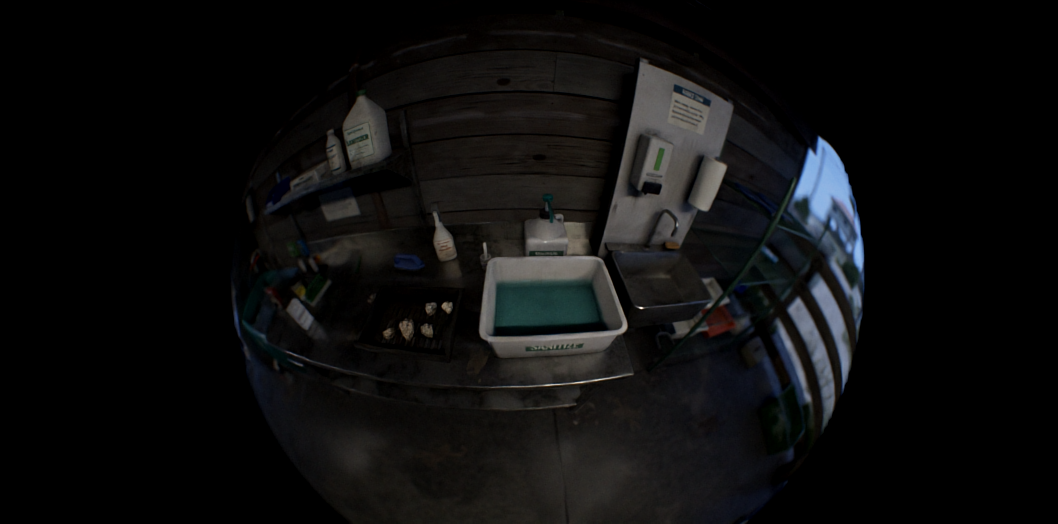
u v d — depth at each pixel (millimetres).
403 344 610
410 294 715
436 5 249
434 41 411
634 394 1333
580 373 610
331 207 808
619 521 694
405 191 871
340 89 396
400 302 726
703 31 314
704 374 1413
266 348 552
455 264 897
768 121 599
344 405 987
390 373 536
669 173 788
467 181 897
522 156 846
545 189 972
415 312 709
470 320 712
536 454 1038
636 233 1019
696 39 370
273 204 412
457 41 438
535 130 767
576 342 576
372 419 994
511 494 839
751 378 1327
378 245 947
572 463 1004
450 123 693
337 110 469
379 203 871
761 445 840
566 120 744
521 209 1040
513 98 659
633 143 697
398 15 211
